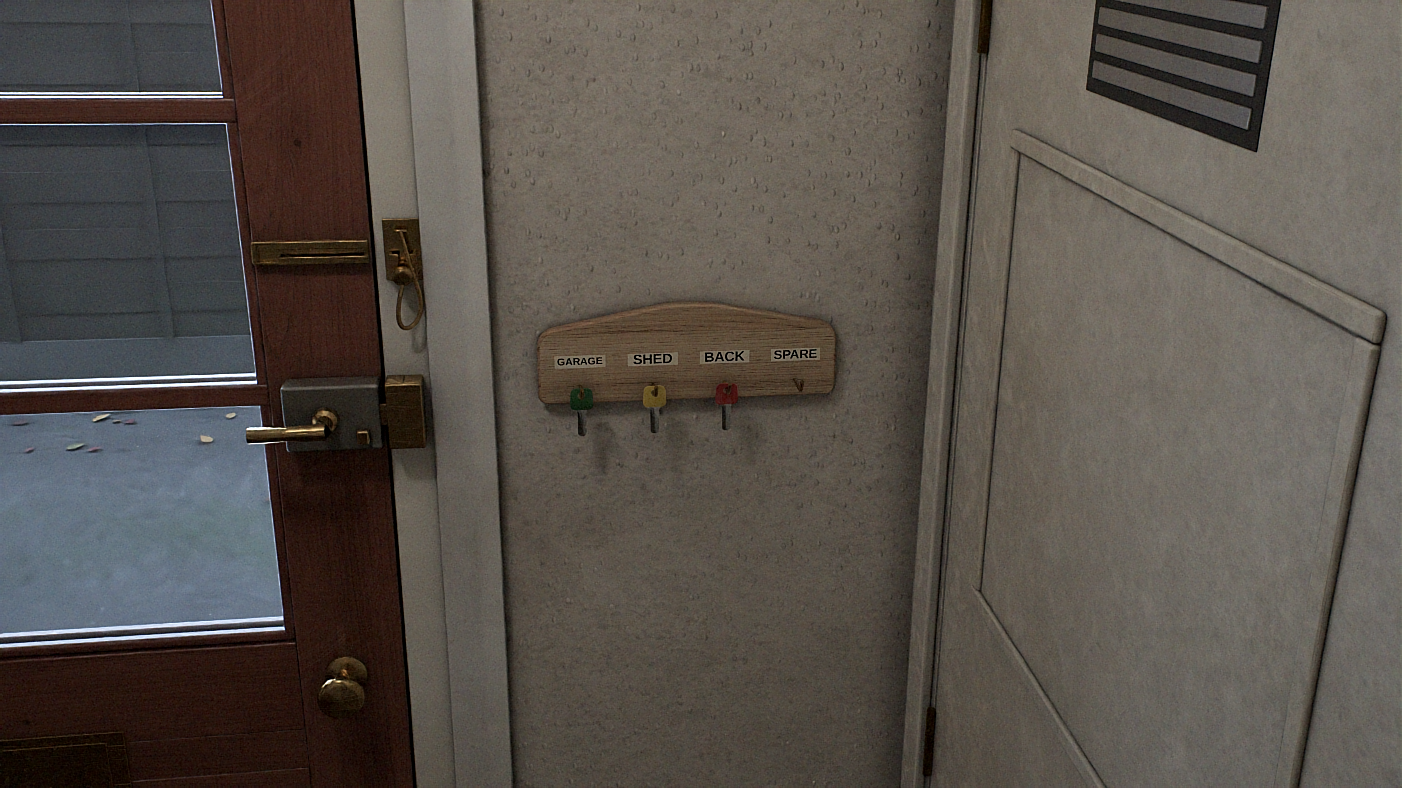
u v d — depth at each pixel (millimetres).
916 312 1367
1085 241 979
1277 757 748
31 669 1382
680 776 1527
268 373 1305
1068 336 1017
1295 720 719
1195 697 839
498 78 1236
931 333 1372
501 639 1418
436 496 1369
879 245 1337
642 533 1415
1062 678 1055
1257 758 769
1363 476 660
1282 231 722
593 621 1444
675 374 1344
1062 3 1008
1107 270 943
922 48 1275
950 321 1271
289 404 1288
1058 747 1069
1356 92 655
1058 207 1028
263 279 1273
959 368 1281
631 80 1251
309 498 1355
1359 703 671
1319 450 696
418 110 1227
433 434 1341
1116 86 918
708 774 1530
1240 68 758
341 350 1306
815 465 1412
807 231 1323
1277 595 741
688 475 1398
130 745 1426
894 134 1300
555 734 1487
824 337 1350
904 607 1486
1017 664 1141
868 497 1433
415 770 1480
